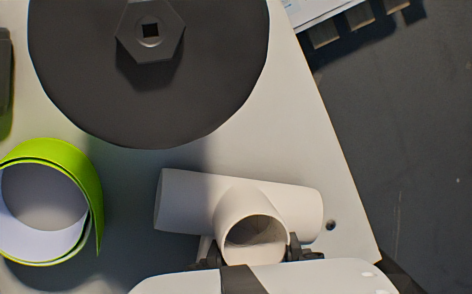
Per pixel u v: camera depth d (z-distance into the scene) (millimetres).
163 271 293
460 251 1441
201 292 144
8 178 260
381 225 1352
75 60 130
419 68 1249
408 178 1329
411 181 1334
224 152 281
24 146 242
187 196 246
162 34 124
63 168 229
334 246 312
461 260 1452
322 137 290
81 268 282
